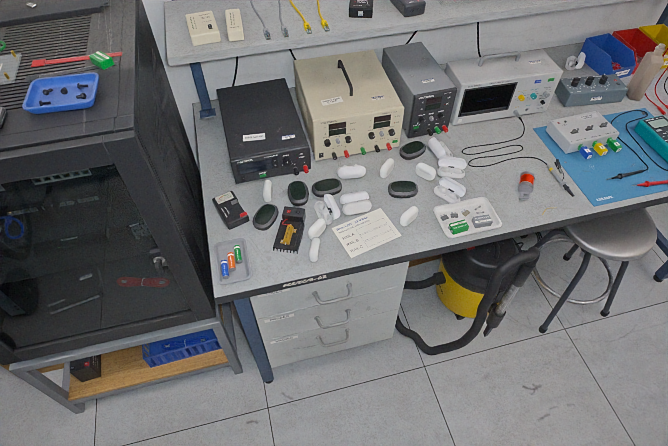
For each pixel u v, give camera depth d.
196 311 1.320
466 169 1.335
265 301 1.220
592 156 1.365
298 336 1.436
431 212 1.236
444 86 1.313
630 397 1.683
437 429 1.617
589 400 1.677
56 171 0.832
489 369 1.748
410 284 1.755
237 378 1.727
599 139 1.359
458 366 1.755
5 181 0.820
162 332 1.379
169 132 1.204
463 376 1.732
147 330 1.331
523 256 1.297
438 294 1.869
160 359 1.630
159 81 1.212
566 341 1.816
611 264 2.037
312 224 1.212
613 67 1.626
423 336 1.830
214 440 1.595
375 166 1.342
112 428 1.618
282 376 1.732
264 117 1.330
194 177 1.528
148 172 0.888
